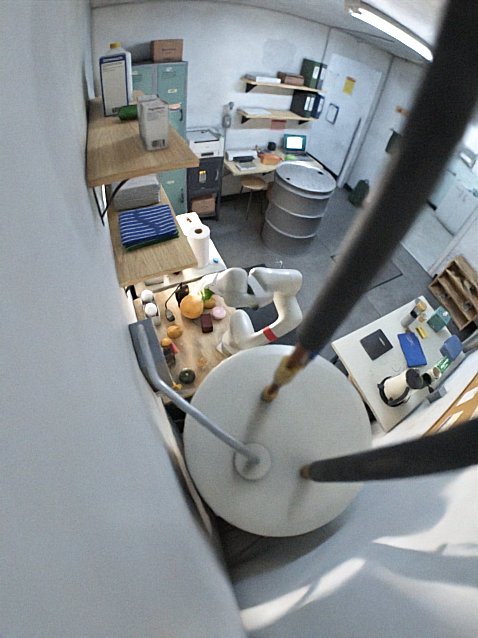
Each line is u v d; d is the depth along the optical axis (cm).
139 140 61.9
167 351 77.4
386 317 165.6
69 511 8.1
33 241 14.6
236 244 293.3
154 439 43.6
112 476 15.7
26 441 7.7
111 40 130.2
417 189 14.8
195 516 48.9
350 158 362.0
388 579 21.5
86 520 9.1
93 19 104.6
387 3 50.4
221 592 26.8
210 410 58.1
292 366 43.1
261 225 318.4
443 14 5.4
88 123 71.2
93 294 33.0
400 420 131.3
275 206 256.8
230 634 15.1
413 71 206.8
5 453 6.0
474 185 338.2
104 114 73.7
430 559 20.0
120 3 102.1
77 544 7.1
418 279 306.1
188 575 18.8
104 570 7.5
